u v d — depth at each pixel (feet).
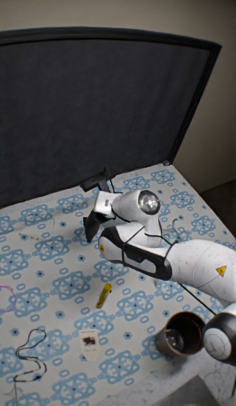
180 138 4.677
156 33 2.737
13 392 2.208
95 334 2.906
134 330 3.030
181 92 3.922
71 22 2.686
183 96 4.035
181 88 3.846
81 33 2.324
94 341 2.846
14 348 2.570
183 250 1.839
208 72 3.669
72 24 2.715
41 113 2.969
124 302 3.253
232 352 1.258
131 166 4.766
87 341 2.829
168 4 3.028
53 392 2.336
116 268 3.551
